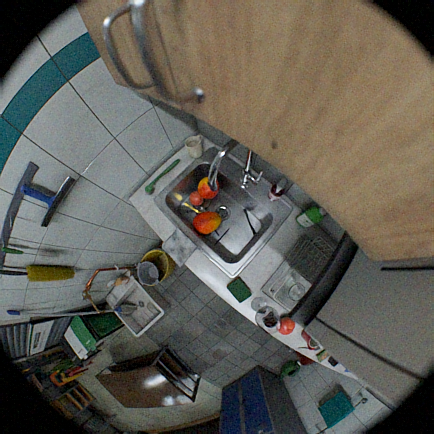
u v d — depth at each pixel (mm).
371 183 75
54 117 190
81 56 123
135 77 171
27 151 161
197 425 696
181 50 84
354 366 64
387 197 69
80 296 774
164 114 545
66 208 414
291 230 657
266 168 651
